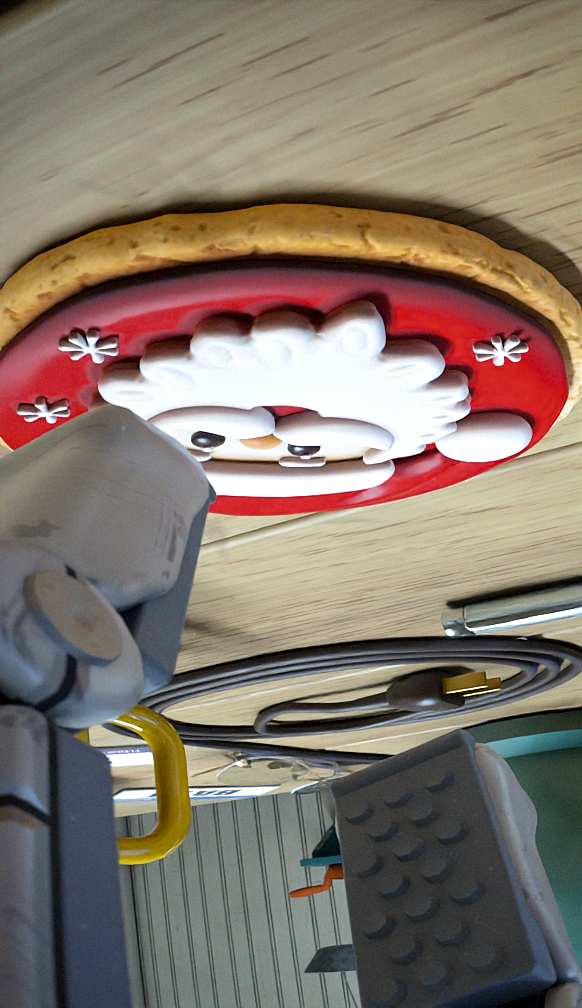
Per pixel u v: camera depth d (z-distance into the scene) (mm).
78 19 97
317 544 266
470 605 325
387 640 367
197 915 2971
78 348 144
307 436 171
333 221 133
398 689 420
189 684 382
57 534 57
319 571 287
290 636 349
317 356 150
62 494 62
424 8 101
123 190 127
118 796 689
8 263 139
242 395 159
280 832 2925
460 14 103
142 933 3037
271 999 2803
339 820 104
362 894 94
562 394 178
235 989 2862
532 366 167
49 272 134
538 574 310
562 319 159
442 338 156
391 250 137
